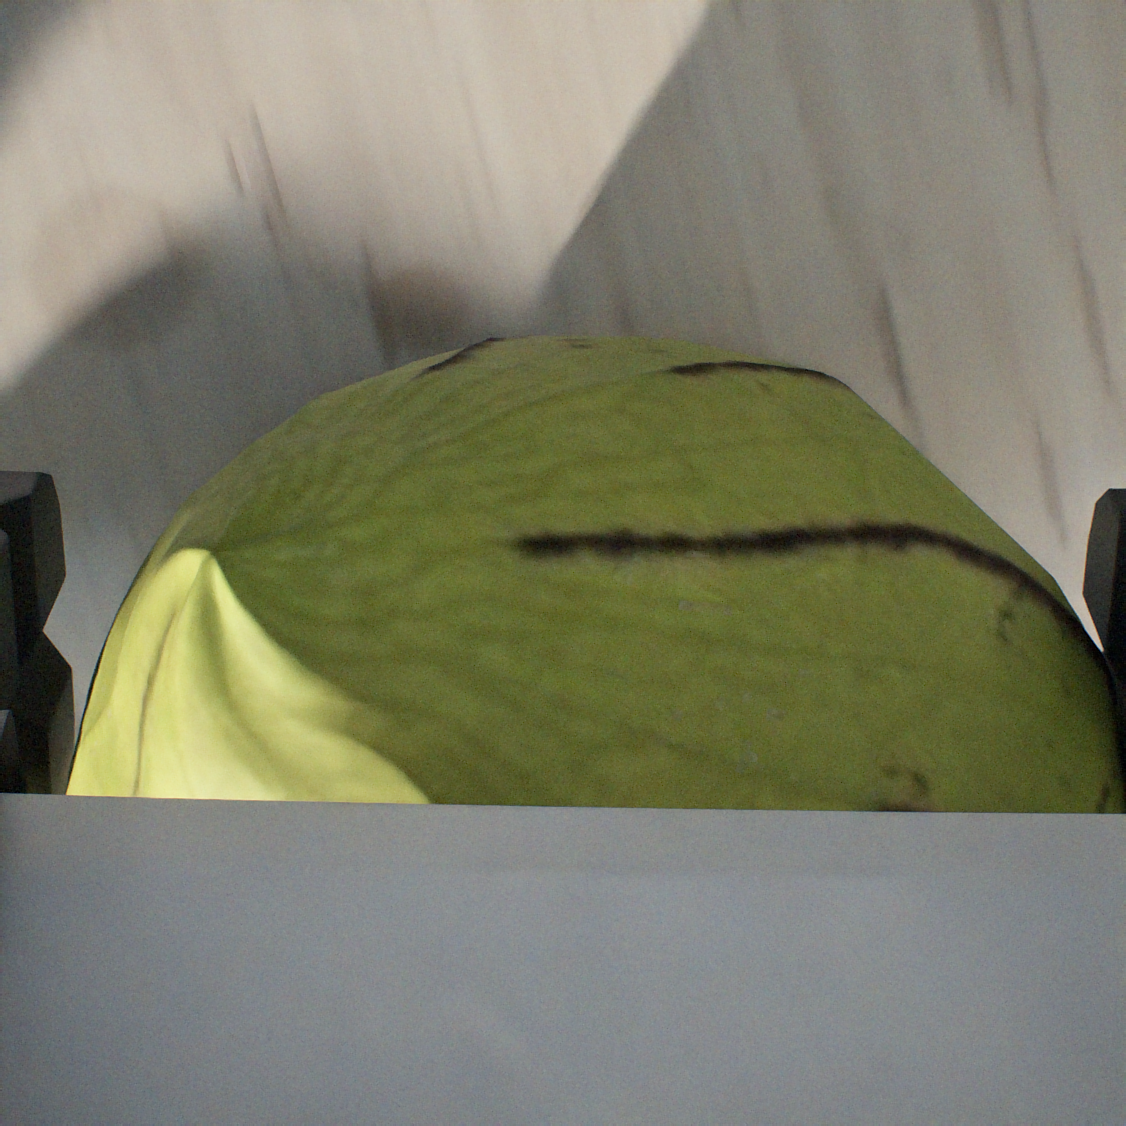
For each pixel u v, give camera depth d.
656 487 0.098
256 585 0.093
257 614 0.092
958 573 0.102
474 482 0.096
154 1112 0.055
